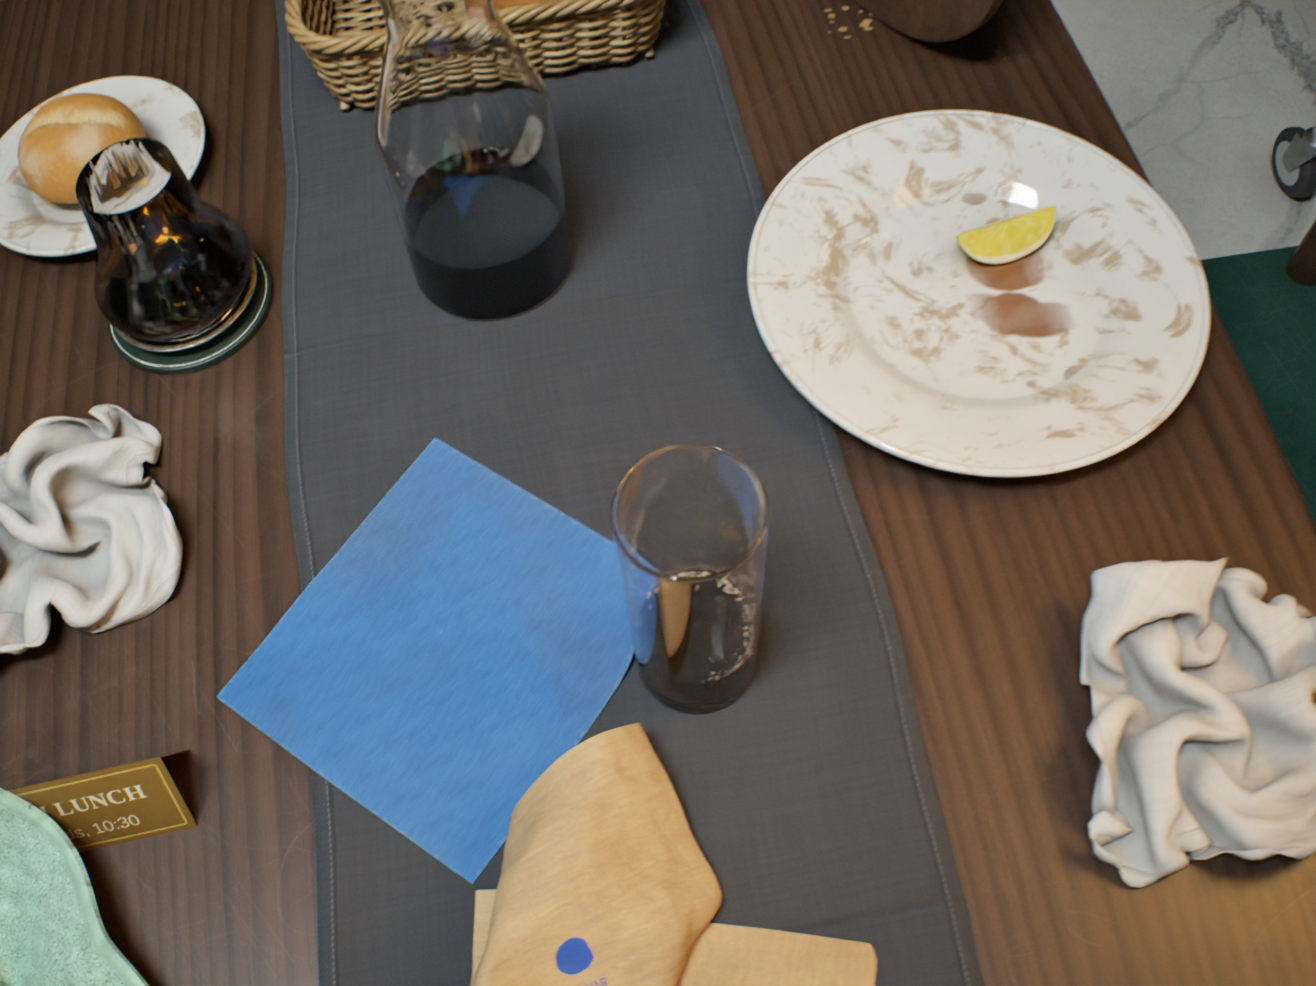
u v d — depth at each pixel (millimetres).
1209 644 644
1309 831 594
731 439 738
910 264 786
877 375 734
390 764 652
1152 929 591
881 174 809
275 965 606
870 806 629
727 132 856
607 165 848
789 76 883
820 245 783
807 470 725
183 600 707
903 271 783
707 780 641
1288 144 1735
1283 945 581
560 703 664
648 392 757
